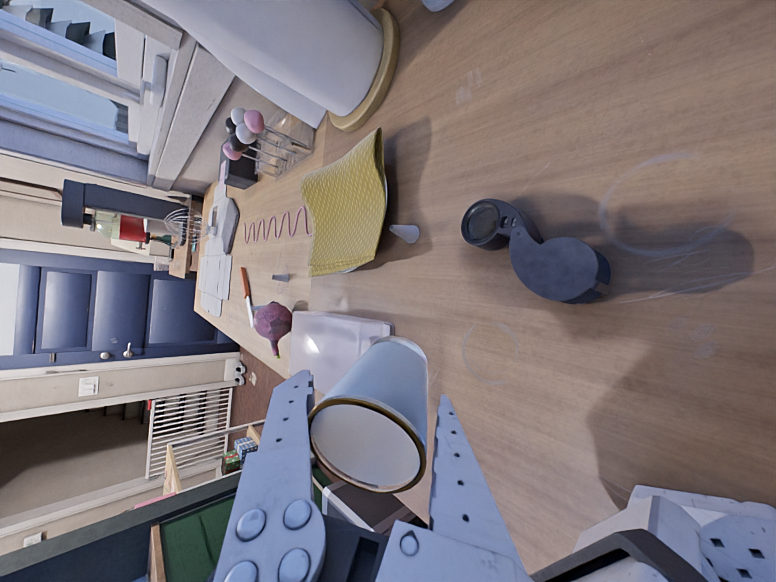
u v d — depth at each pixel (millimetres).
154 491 2794
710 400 135
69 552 1134
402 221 298
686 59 149
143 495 2737
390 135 321
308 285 526
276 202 670
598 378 168
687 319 143
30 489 2563
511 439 202
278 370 602
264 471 73
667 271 149
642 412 153
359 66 311
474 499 79
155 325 2698
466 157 245
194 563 1163
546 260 165
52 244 2202
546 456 185
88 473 2827
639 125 161
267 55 280
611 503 160
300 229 566
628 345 159
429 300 265
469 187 241
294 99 390
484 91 236
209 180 1212
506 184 217
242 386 3100
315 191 361
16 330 2126
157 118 904
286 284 599
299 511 64
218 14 242
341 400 95
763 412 124
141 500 2729
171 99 638
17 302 2119
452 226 251
